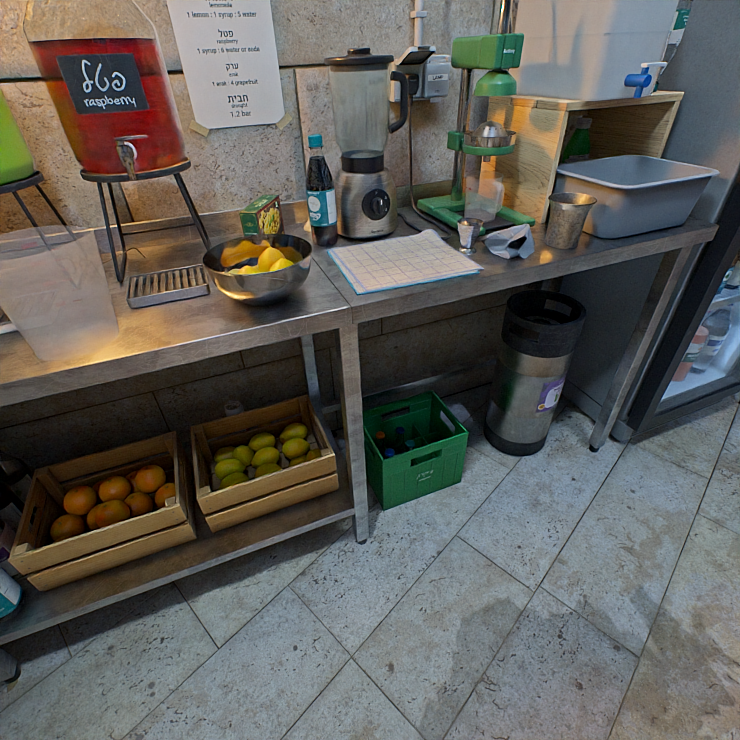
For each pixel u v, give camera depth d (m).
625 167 1.169
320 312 0.764
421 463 1.342
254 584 1.226
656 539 1.298
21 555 0.935
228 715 0.984
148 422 1.370
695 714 0.958
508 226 1.098
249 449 1.271
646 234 1.021
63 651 1.102
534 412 1.439
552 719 0.959
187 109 0.957
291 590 1.209
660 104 1.090
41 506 1.098
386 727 0.957
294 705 0.995
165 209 1.051
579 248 0.965
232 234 1.117
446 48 1.090
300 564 1.270
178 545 1.114
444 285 0.836
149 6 0.843
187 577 1.249
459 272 0.872
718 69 1.016
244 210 0.838
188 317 0.764
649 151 1.146
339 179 1.003
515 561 1.256
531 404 1.418
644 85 0.909
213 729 0.964
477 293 0.878
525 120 1.066
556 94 1.014
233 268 0.842
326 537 1.338
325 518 1.166
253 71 0.963
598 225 0.997
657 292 1.185
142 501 1.139
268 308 0.782
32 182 0.781
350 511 1.192
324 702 0.997
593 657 1.053
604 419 1.481
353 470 1.087
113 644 1.111
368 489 1.480
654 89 1.055
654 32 0.903
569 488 1.457
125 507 1.087
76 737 0.960
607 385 1.568
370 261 0.933
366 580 1.225
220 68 0.937
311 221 0.990
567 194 0.967
